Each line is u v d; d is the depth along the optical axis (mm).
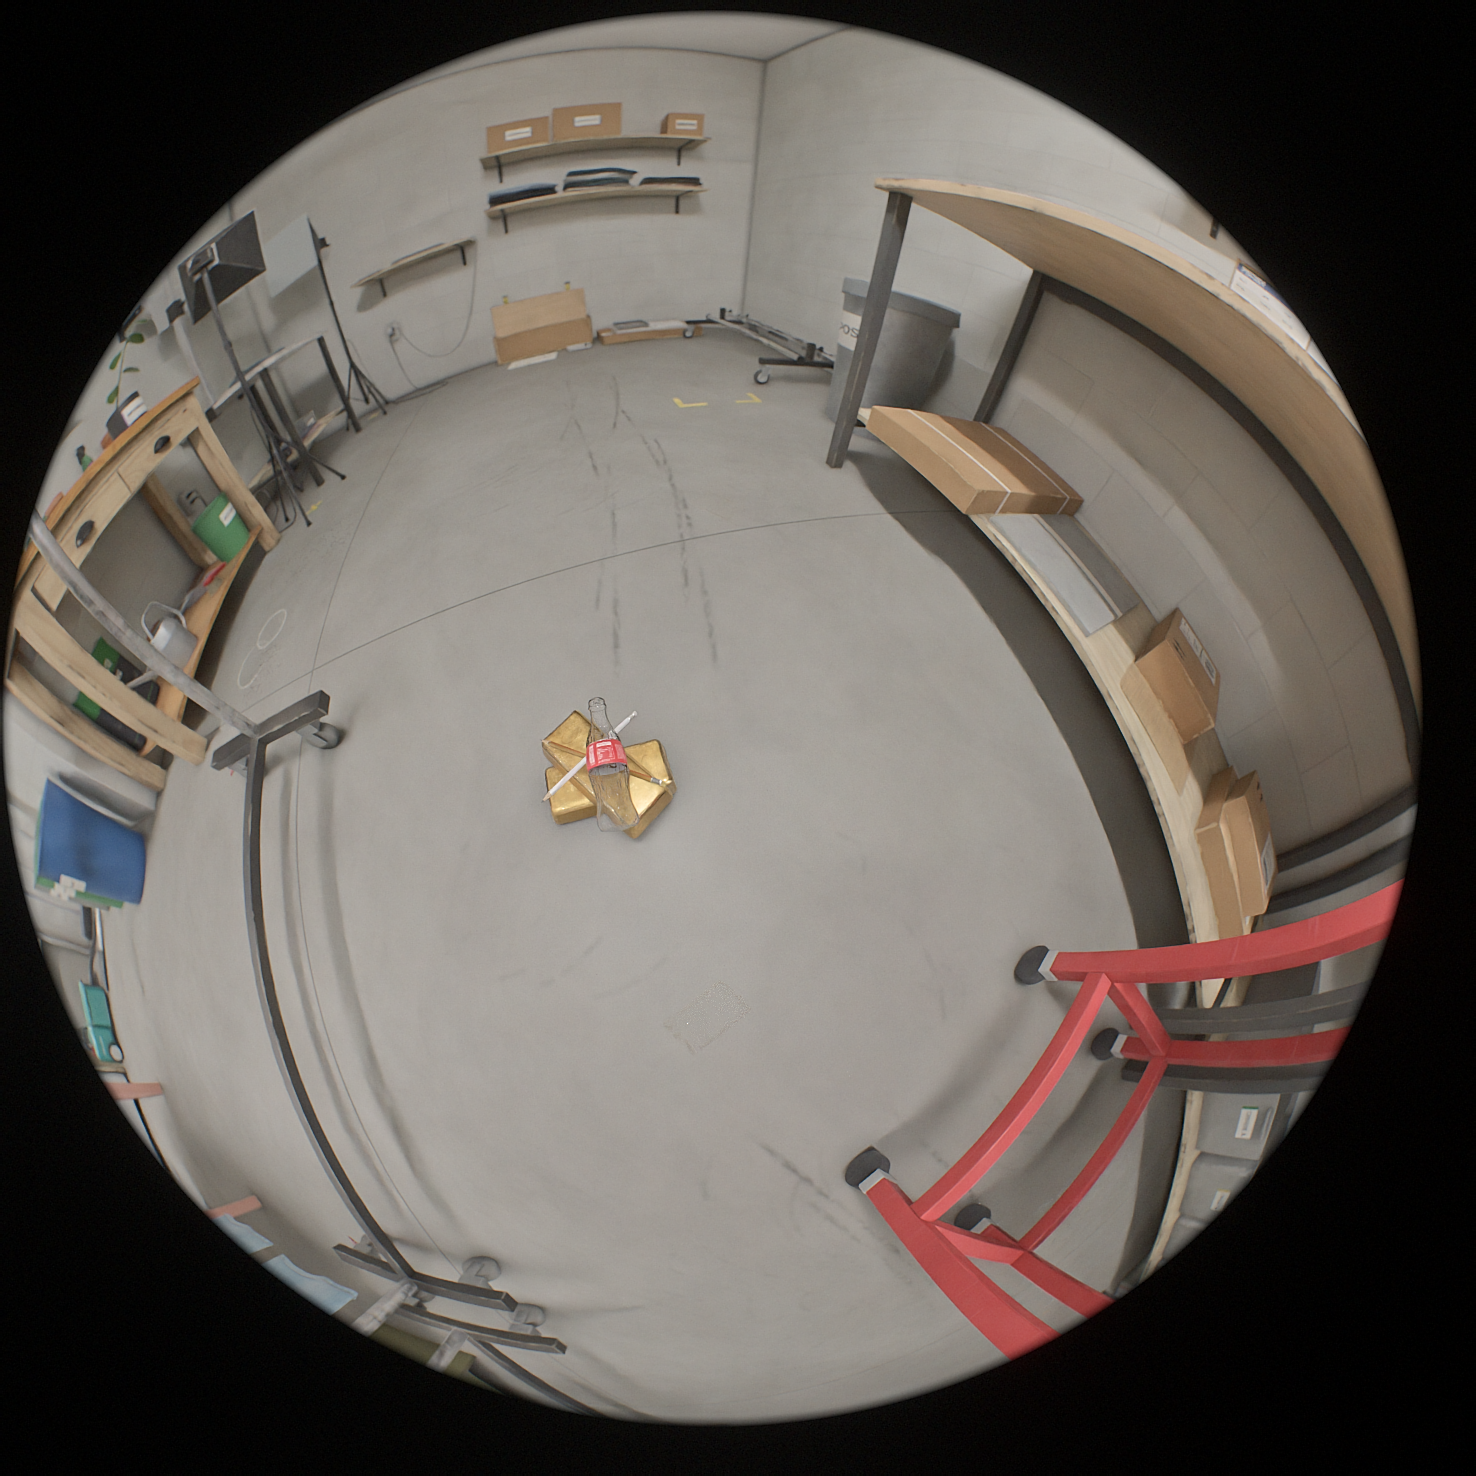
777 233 1175
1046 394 695
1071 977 360
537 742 630
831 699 690
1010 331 623
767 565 827
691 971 493
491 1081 383
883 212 637
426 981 442
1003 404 866
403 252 712
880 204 609
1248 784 296
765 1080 420
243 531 715
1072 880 546
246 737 442
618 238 1221
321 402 1254
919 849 579
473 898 512
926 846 581
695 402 1237
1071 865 560
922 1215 169
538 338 1602
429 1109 334
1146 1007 255
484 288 1230
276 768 557
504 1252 187
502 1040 419
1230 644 431
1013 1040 421
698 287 1698
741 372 1457
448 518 896
